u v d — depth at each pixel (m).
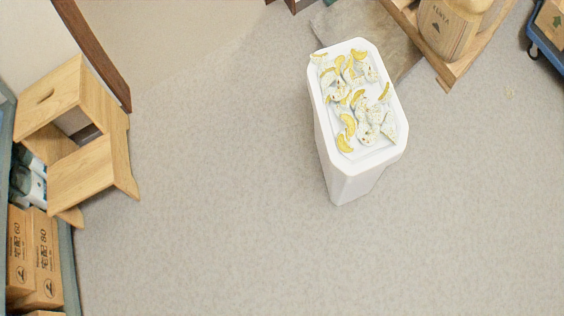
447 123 1.139
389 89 0.729
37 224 0.594
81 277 0.671
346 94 0.729
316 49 1.416
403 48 1.287
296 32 1.484
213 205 0.957
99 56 0.992
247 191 1.000
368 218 0.930
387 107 0.742
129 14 1.574
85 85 0.822
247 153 1.096
